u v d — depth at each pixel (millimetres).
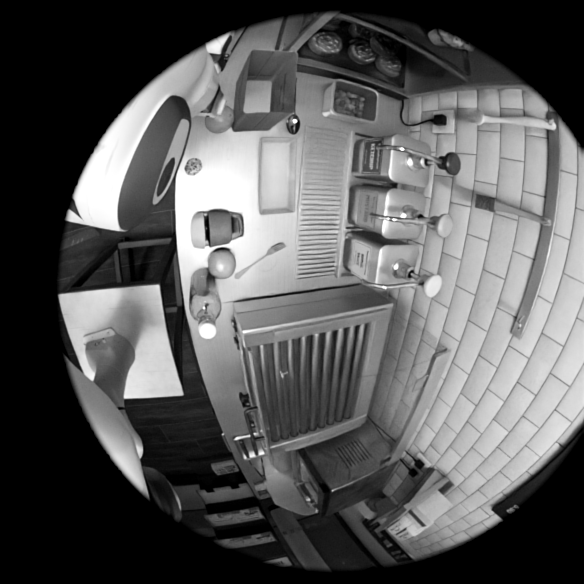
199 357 687
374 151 580
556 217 383
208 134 466
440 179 667
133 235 1127
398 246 648
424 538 800
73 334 449
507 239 518
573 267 365
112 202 102
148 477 169
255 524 1645
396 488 1026
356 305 720
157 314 619
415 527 677
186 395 1713
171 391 725
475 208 585
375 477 860
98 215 103
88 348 459
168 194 1162
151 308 602
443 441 755
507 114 405
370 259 668
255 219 625
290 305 687
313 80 515
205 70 123
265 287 717
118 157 86
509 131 422
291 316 631
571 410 350
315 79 516
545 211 402
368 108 592
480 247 595
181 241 545
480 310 620
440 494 671
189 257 572
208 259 601
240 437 888
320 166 634
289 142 571
